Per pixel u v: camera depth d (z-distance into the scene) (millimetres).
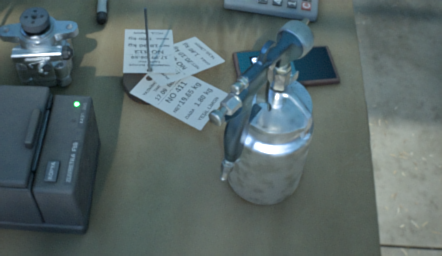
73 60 886
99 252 673
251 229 687
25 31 792
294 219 693
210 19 938
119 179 741
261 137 615
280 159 622
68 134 662
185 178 739
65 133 663
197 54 873
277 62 552
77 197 627
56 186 615
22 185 606
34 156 634
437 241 1435
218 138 779
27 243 682
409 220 1482
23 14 791
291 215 697
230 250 669
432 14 2025
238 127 553
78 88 847
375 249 660
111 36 919
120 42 909
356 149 758
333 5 954
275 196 688
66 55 795
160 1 972
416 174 1578
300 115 609
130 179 740
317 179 730
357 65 861
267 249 668
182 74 831
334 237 674
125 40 893
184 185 732
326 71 840
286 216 696
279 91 595
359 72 851
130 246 677
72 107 689
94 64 879
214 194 722
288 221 692
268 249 668
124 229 693
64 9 967
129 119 806
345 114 799
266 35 910
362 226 682
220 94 810
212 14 946
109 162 759
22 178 607
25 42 789
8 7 976
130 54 861
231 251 668
